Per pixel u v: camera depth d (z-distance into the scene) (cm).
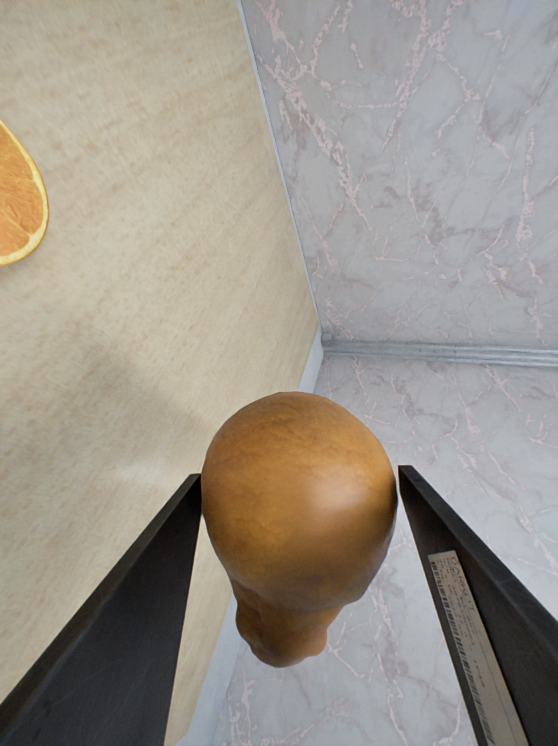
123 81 17.3
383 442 51.4
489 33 23.5
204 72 23.3
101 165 16.6
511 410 46.6
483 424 47.0
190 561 8.2
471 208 34.6
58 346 15.5
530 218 33.4
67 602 17.4
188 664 30.0
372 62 27.2
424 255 41.8
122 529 20.6
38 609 16.0
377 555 6.9
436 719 31.3
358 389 59.9
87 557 18.3
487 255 38.6
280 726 35.4
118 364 18.9
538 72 24.3
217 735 37.0
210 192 25.5
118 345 18.8
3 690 14.8
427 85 27.2
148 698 5.7
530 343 48.5
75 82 15.0
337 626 38.9
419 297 48.4
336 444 7.2
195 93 22.7
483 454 44.4
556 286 39.0
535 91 25.3
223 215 27.6
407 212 37.5
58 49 14.1
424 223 38.0
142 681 5.6
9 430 13.9
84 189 15.9
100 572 19.3
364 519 6.7
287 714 35.7
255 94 30.5
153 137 19.6
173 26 20.1
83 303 16.5
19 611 15.1
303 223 44.2
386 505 7.2
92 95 15.8
